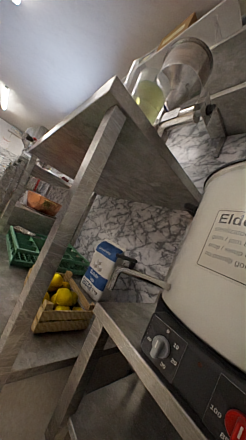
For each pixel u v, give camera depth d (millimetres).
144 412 485
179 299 325
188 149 1031
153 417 483
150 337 298
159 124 780
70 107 2886
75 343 518
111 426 414
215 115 767
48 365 417
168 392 247
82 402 437
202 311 277
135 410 479
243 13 1068
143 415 476
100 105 383
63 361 446
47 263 347
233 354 232
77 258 1207
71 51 1857
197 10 1143
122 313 423
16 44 2100
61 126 576
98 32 1550
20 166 1695
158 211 1029
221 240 297
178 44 734
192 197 662
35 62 2249
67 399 393
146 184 753
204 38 1079
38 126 3938
